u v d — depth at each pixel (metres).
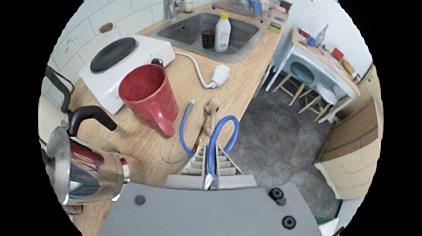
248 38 0.564
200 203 0.053
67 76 0.232
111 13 0.259
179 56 0.332
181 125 0.222
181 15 0.524
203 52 0.339
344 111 1.186
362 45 0.422
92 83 0.199
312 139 1.192
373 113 0.420
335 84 1.120
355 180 0.526
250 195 0.056
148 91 0.224
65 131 0.060
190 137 0.222
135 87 0.191
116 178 0.114
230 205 0.051
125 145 0.206
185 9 0.513
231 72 0.308
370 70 0.473
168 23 0.465
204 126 0.221
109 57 0.222
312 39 0.742
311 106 1.424
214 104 0.128
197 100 0.261
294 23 0.987
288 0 0.787
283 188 0.058
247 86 0.288
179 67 0.309
